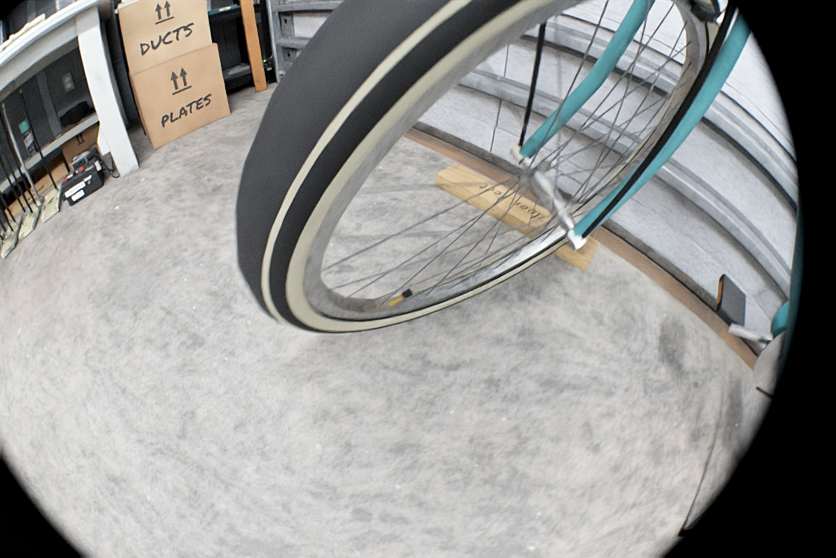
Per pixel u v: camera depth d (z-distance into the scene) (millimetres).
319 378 501
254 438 418
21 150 981
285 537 300
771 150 223
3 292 559
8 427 251
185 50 1028
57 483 232
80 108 1075
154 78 990
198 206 846
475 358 520
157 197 894
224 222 791
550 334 540
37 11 600
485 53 115
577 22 536
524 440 402
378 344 548
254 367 511
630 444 346
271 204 141
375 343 550
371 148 135
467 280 575
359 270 672
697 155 443
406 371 509
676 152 492
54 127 1126
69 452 303
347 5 91
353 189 168
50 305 560
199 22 991
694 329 480
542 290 617
